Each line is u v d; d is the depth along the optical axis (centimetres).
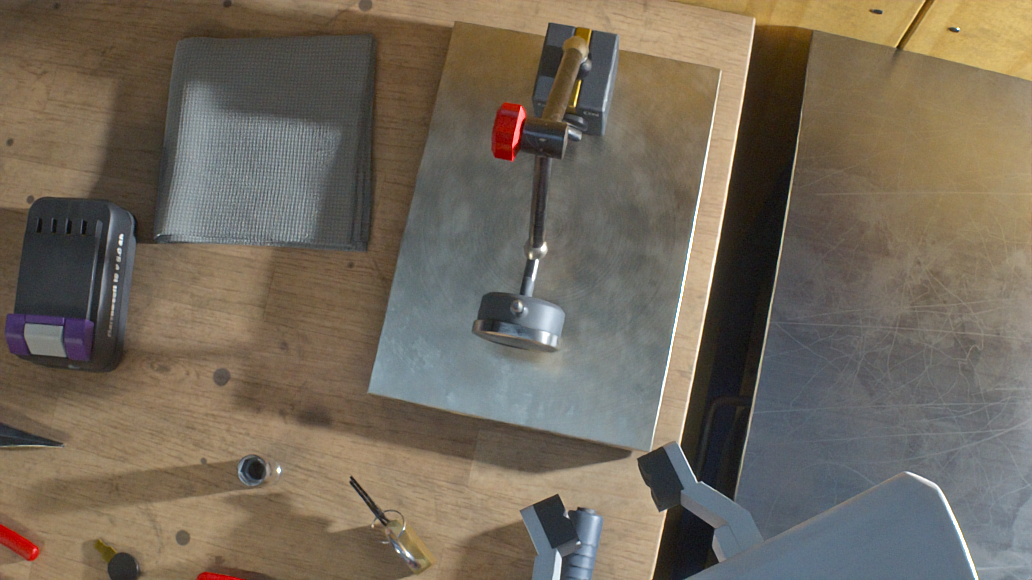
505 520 81.2
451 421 82.7
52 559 82.8
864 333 81.8
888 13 80.7
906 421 80.5
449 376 80.7
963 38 81.2
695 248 83.8
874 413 80.8
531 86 84.0
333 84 87.1
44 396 85.1
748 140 116.1
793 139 112.6
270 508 82.5
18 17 91.2
